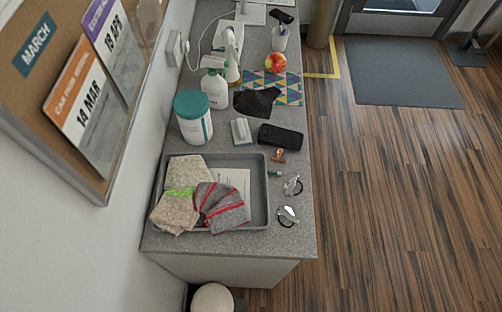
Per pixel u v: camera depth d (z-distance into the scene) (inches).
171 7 38.45
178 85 43.14
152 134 33.38
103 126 20.01
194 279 51.82
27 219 14.85
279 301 59.87
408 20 101.24
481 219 70.78
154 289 37.05
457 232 68.86
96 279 22.18
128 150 26.92
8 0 12.29
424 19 100.69
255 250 30.96
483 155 80.71
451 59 101.14
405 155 79.83
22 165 14.34
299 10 99.42
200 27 50.52
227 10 53.40
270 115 40.73
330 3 86.97
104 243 23.17
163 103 37.00
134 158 28.44
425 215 70.83
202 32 49.82
